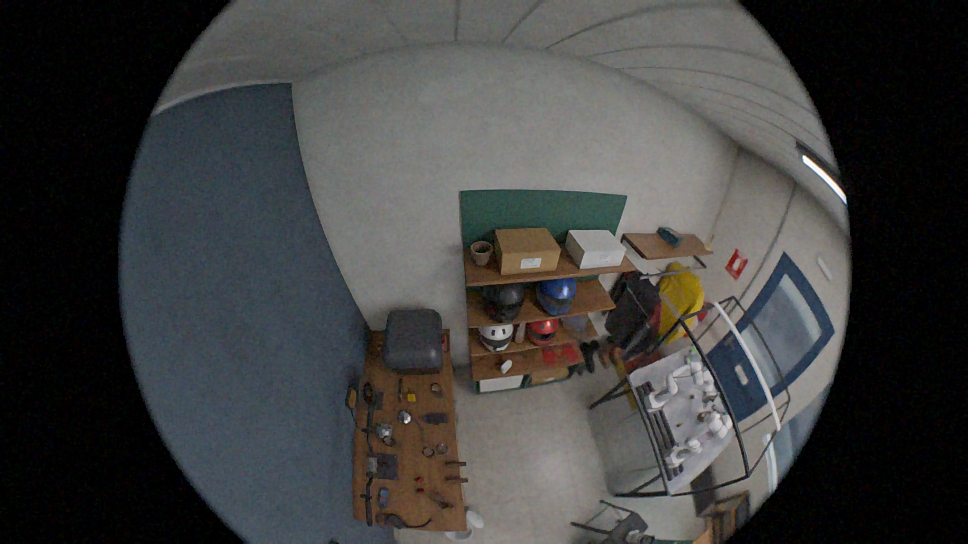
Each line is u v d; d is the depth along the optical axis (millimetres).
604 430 1678
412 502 754
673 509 654
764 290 870
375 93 738
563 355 1921
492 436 1737
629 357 1537
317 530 262
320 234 1090
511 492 1279
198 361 212
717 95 377
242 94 296
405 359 1234
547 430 1761
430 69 714
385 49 594
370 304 1556
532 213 1233
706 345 1564
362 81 683
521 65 740
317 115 723
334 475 662
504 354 1951
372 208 1102
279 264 725
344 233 1164
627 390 1808
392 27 394
